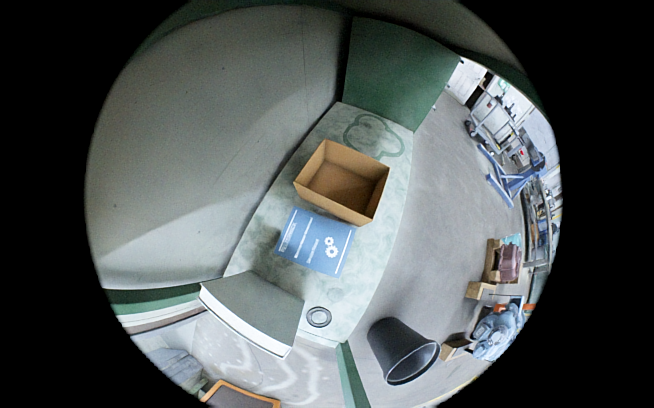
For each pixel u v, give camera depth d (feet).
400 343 0.927
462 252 2.127
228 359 1.074
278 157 2.140
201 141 0.795
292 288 1.509
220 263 1.584
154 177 0.474
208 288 0.681
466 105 6.264
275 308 0.986
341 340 1.206
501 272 1.163
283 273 1.580
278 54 0.915
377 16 0.911
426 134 3.494
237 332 0.552
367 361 1.313
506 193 2.528
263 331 0.597
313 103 2.270
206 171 0.977
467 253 2.100
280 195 1.974
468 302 1.546
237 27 0.348
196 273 1.095
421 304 1.783
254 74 0.878
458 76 4.169
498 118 3.741
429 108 1.925
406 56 1.243
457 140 3.640
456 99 5.864
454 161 3.159
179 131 0.558
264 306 0.929
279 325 0.753
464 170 3.062
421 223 2.430
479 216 2.464
